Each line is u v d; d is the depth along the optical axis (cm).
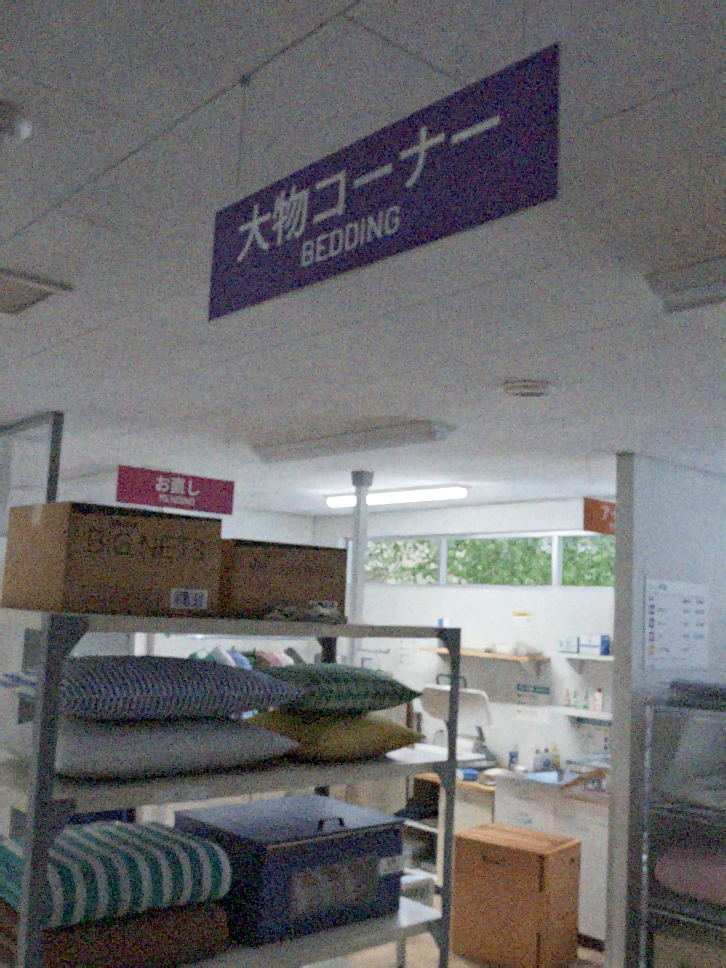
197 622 206.3
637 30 120.6
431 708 665.2
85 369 323.0
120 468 411.1
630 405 338.6
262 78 136.8
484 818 575.3
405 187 106.1
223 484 446.4
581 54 126.7
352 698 244.1
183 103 144.8
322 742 233.3
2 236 203.2
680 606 452.7
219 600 235.1
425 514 728.5
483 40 124.8
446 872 252.2
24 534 214.9
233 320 258.5
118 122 151.5
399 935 240.0
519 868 484.0
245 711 223.2
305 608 234.6
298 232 120.8
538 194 91.1
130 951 196.7
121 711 201.5
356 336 268.5
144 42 128.7
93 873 194.6
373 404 358.4
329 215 116.2
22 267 222.6
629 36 122.0
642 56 126.3
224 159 163.1
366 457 487.5
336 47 128.1
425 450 457.3
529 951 474.3
